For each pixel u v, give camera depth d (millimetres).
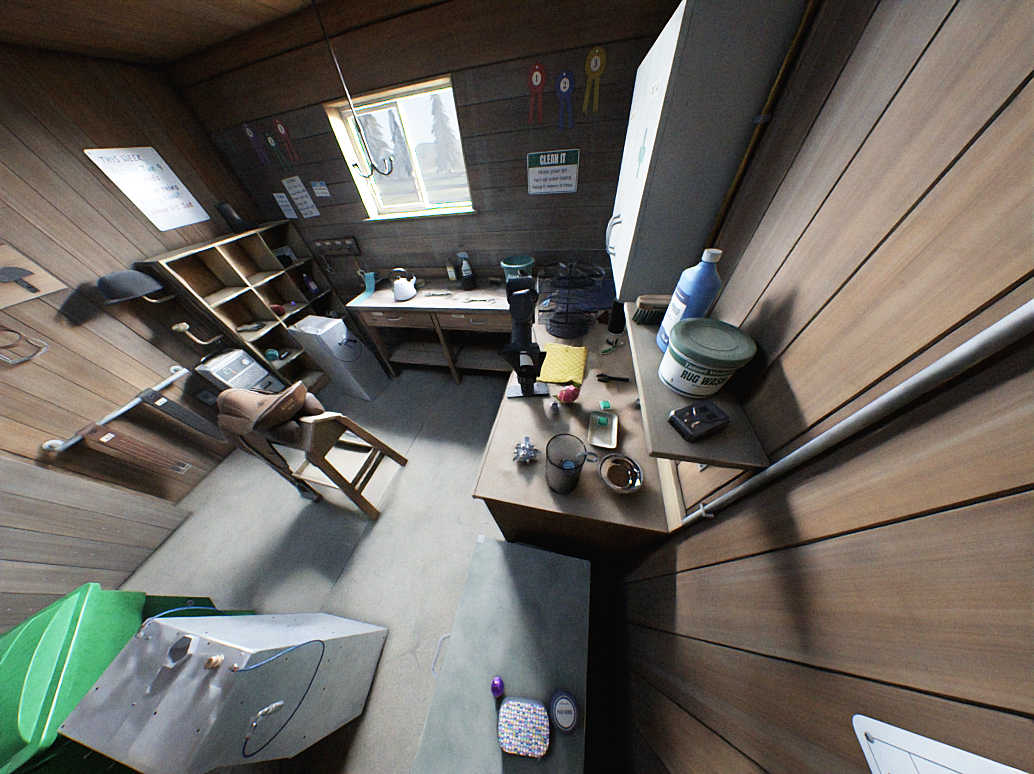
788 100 427
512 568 960
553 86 1244
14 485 1094
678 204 629
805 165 386
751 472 446
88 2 917
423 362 2417
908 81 255
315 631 928
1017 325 168
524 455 889
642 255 741
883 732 215
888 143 272
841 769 246
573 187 1551
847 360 302
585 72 1184
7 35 991
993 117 195
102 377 1438
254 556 1523
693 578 579
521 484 841
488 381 2511
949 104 222
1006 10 188
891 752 207
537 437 967
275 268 2138
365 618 1274
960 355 195
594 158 1427
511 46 1171
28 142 1127
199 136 1701
